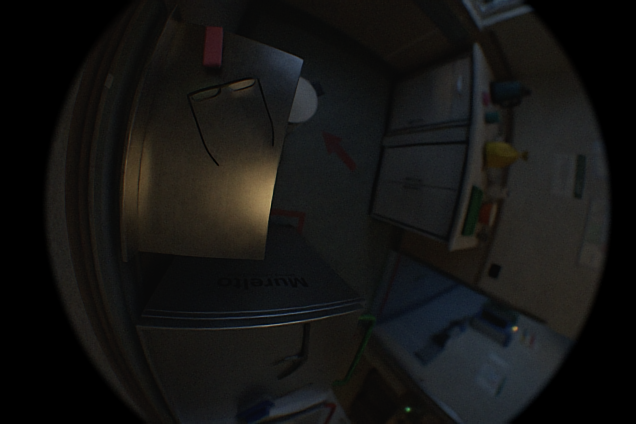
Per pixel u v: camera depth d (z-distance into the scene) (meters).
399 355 1.621
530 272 0.819
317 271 0.663
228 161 0.327
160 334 0.254
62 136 0.096
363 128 1.511
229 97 0.300
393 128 1.495
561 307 0.581
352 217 1.644
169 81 0.237
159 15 0.173
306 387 0.500
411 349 1.716
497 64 0.900
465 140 0.922
